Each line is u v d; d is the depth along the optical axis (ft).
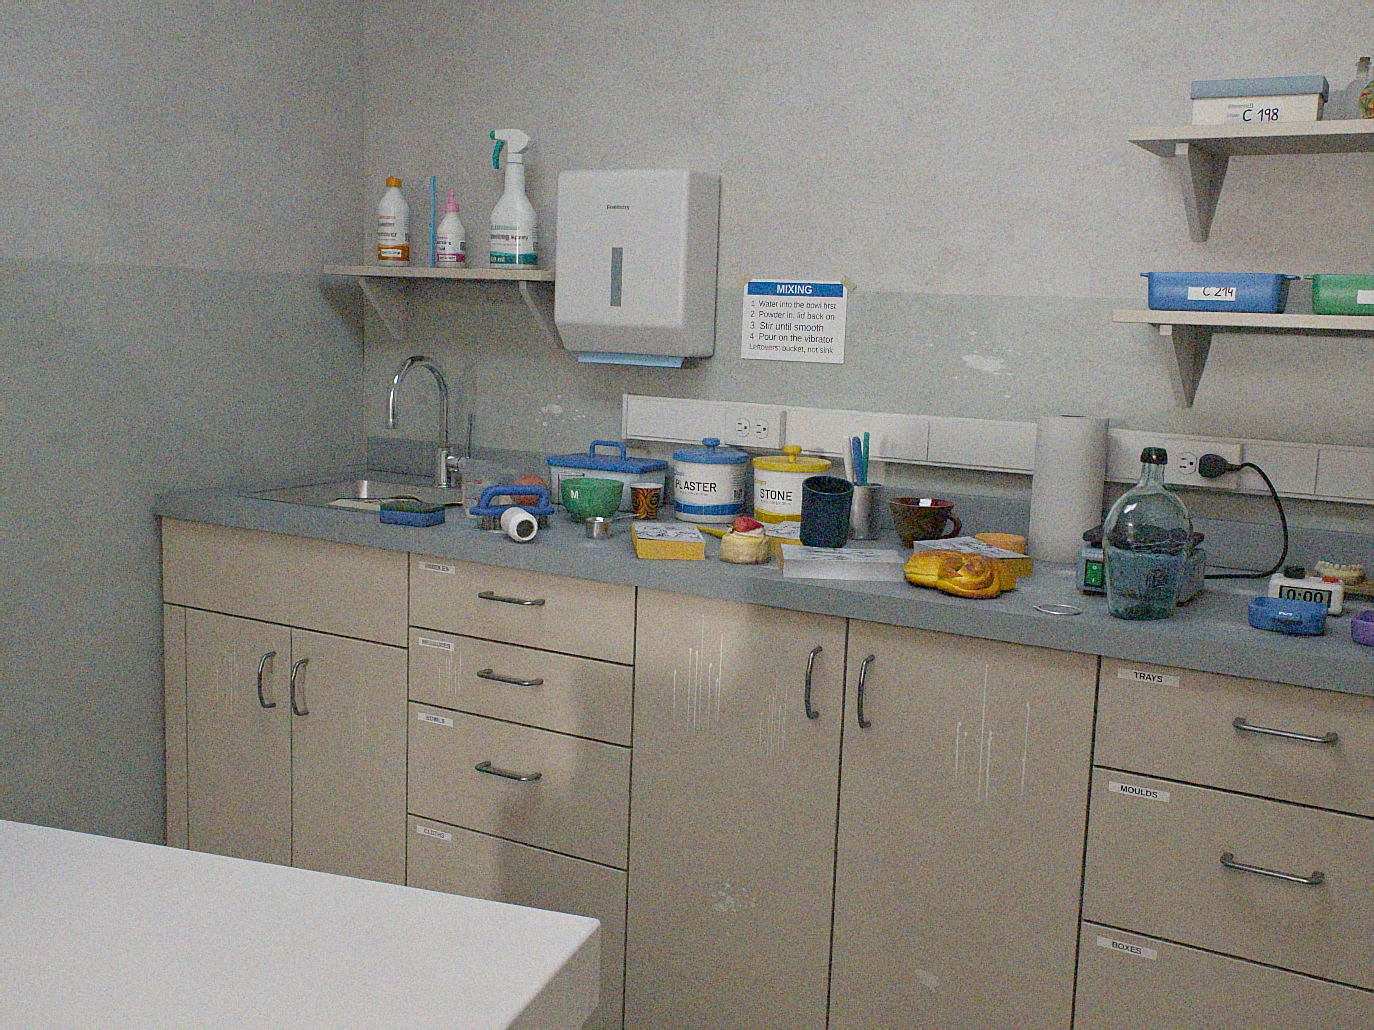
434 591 7.788
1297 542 7.279
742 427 8.654
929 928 6.537
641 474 8.670
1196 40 7.320
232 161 9.119
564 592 7.354
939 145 8.043
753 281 8.701
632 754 7.284
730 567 6.978
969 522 8.128
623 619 7.190
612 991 7.480
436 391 10.038
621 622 7.198
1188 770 5.881
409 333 10.102
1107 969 6.144
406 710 7.988
